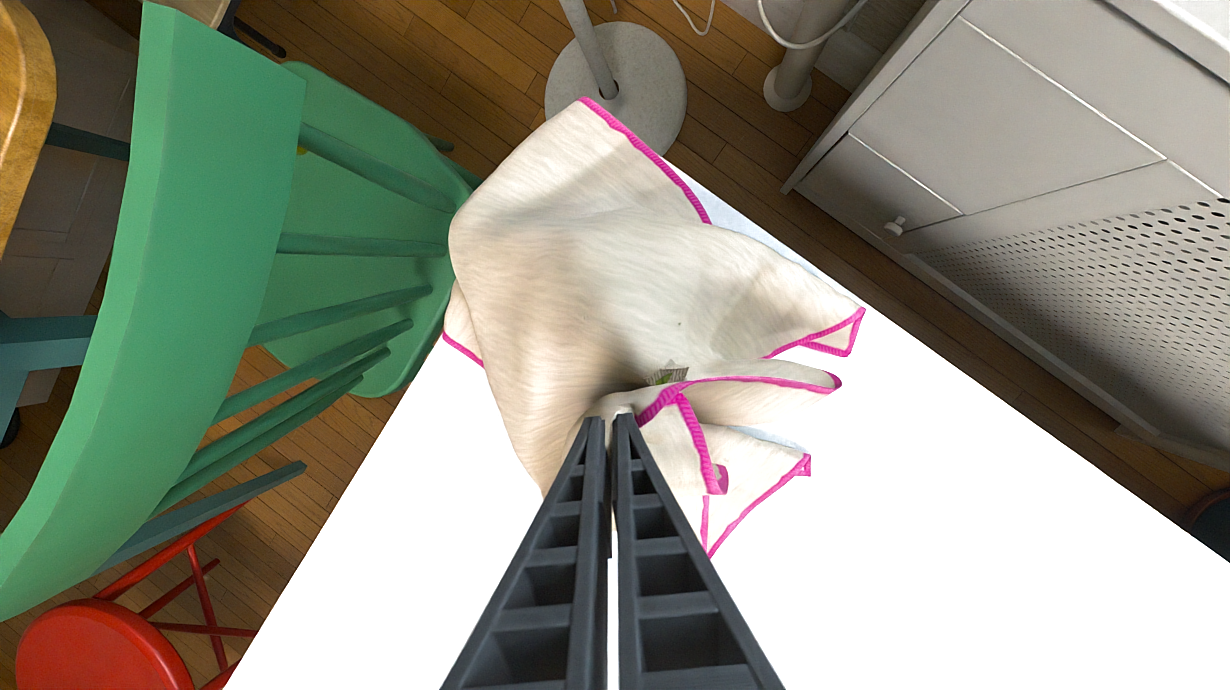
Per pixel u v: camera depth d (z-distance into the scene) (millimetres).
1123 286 516
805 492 220
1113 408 829
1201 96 279
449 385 241
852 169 666
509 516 246
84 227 1172
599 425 105
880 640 224
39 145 383
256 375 1245
